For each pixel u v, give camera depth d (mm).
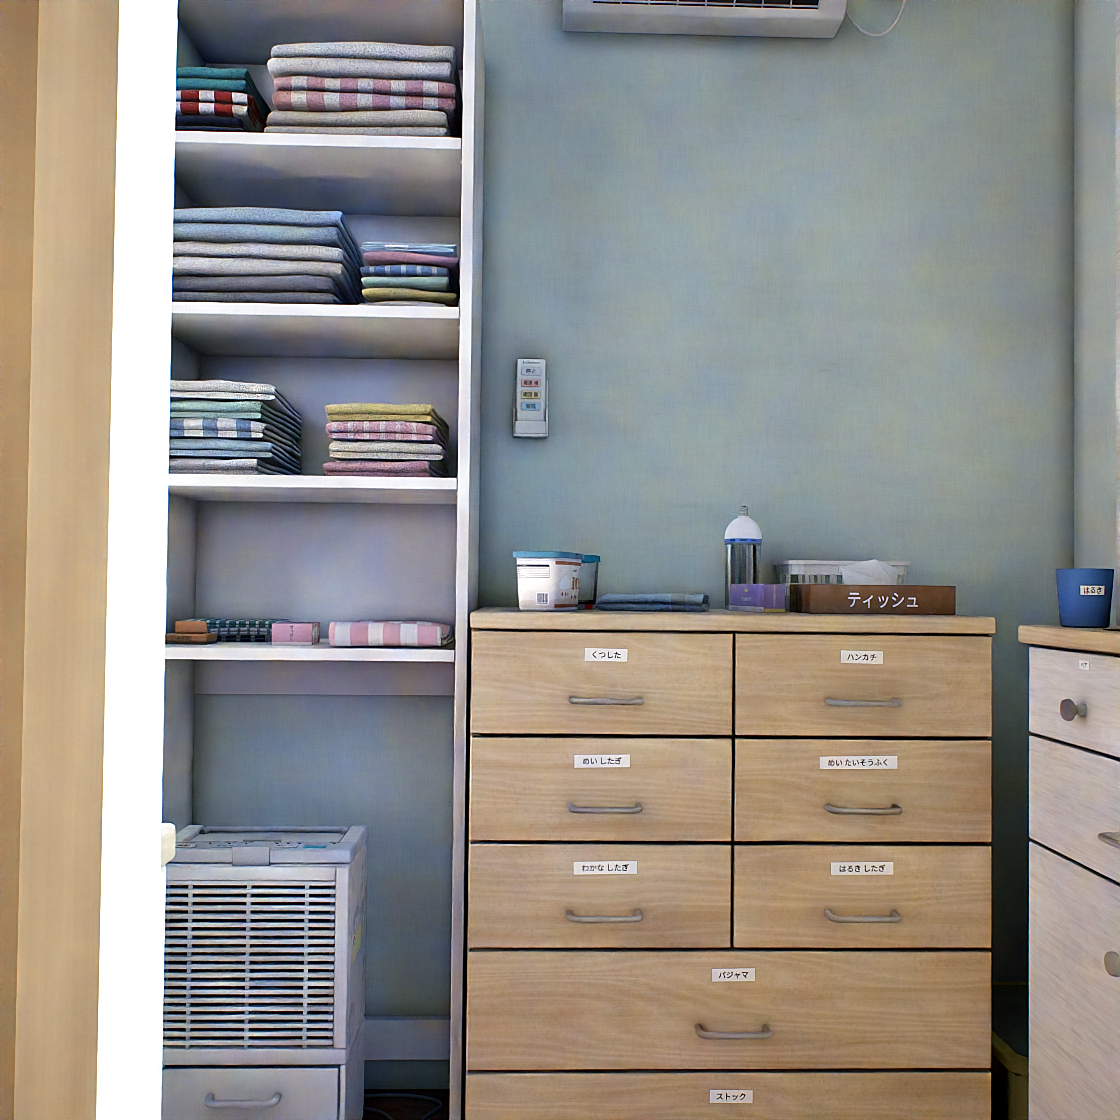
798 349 2120
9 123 84
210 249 1765
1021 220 2140
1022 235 2139
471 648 1659
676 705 1646
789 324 2120
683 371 2111
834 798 1650
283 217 1766
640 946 1636
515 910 1631
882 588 1776
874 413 2122
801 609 1816
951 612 1782
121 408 103
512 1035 1626
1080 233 2117
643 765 1642
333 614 2071
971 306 2133
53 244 88
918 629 1654
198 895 1753
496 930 1629
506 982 1628
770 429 2114
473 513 1879
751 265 2121
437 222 2095
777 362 2118
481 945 1628
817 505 2114
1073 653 1485
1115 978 1369
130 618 105
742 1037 1601
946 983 1649
